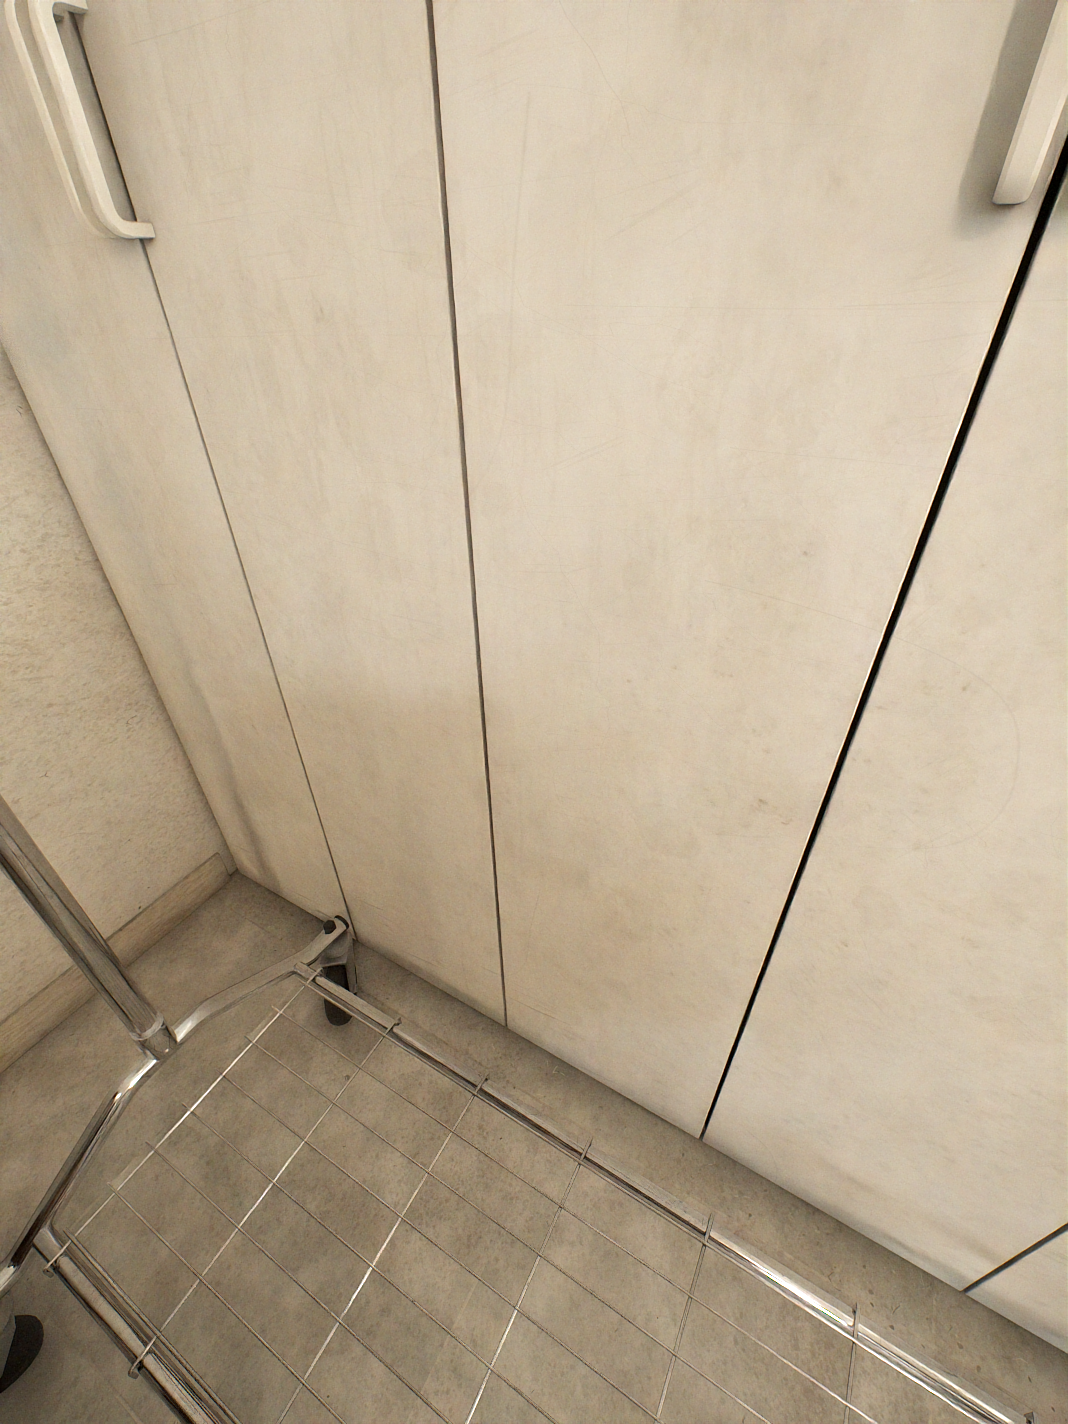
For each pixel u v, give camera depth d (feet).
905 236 0.896
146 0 1.273
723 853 1.710
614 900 2.071
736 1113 2.389
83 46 1.412
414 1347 2.173
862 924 1.596
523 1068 2.921
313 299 1.444
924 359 0.956
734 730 1.483
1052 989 1.418
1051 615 1.046
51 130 1.425
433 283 1.281
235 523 2.033
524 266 1.176
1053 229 0.822
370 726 2.259
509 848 2.221
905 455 1.032
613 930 2.164
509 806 2.090
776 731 1.427
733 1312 2.238
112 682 2.879
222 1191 2.544
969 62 0.785
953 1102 1.768
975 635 1.119
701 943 1.960
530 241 1.148
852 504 1.109
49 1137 2.707
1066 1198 1.742
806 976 1.800
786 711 1.388
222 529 2.085
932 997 1.606
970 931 1.446
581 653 1.594
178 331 1.712
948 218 0.865
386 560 1.772
